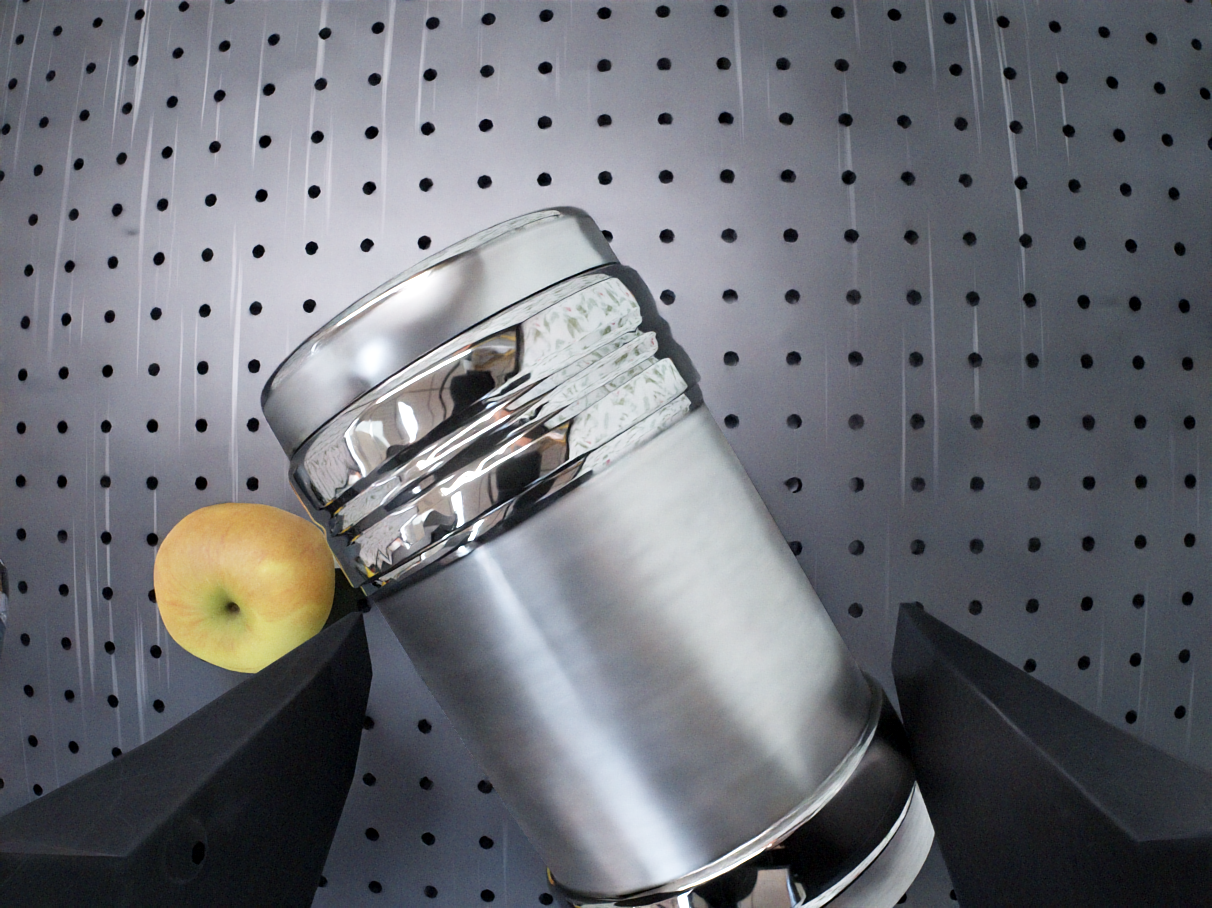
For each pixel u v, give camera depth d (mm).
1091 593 369
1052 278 373
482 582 100
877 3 382
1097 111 373
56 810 75
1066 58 374
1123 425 369
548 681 100
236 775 87
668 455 105
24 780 408
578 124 392
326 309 399
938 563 375
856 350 380
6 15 420
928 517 376
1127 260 370
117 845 71
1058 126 374
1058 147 374
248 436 401
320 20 403
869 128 381
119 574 405
